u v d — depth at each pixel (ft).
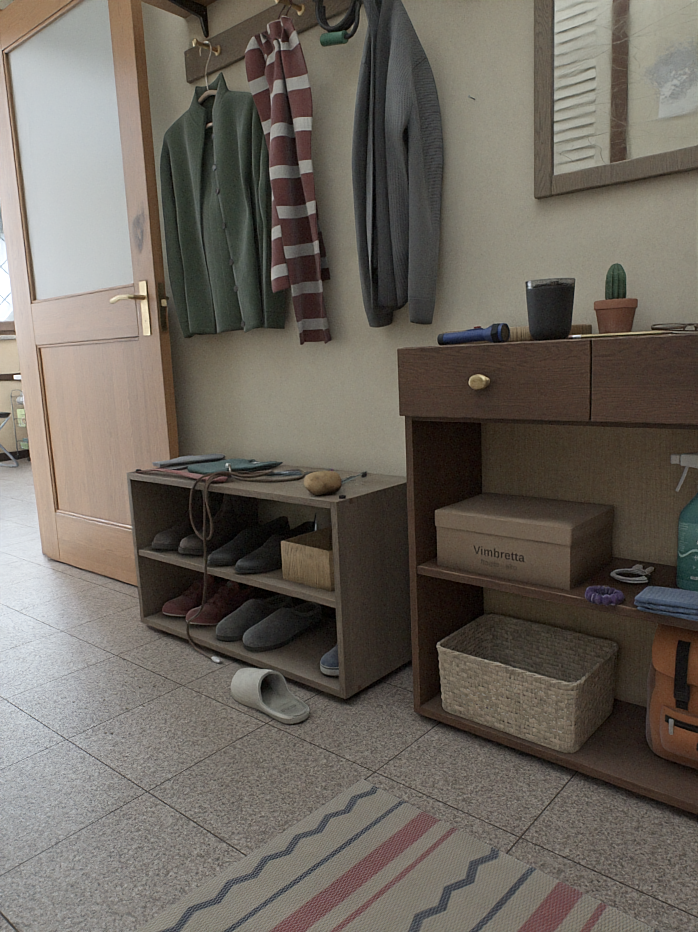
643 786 4.049
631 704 4.961
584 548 4.388
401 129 4.955
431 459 4.943
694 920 3.249
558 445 5.046
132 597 8.083
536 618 5.375
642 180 4.480
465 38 5.111
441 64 5.267
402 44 5.008
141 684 5.885
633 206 4.539
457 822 3.994
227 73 6.738
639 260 4.565
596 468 4.889
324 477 5.300
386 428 6.135
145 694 5.705
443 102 5.304
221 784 4.451
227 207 6.630
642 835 3.822
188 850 3.865
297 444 6.886
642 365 3.631
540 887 3.468
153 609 7.158
